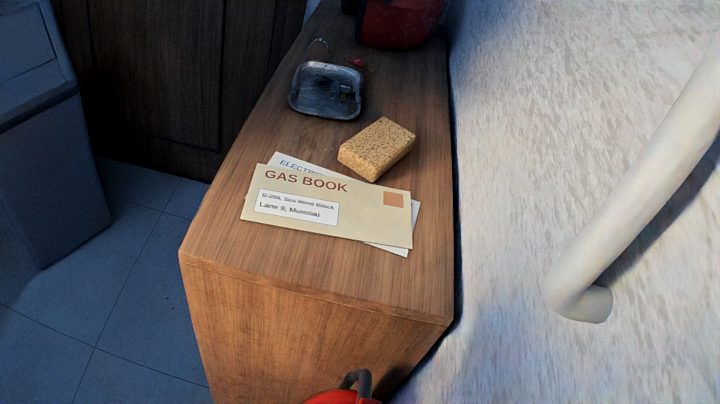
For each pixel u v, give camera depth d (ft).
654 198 0.542
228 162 1.855
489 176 1.725
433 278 1.674
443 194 2.018
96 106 4.905
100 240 4.621
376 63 2.745
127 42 4.212
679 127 0.476
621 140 0.861
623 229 0.596
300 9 3.767
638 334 0.660
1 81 2.745
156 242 4.821
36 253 3.884
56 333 3.702
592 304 0.760
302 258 1.605
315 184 1.865
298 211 1.742
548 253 1.096
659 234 0.675
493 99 1.890
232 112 4.780
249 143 1.967
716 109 0.425
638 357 0.640
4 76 2.762
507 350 1.171
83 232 4.405
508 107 1.671
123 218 4.920
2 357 3.285
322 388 2.250
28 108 2.998
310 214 1.745
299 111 2.153
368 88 2.508
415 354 1.806
